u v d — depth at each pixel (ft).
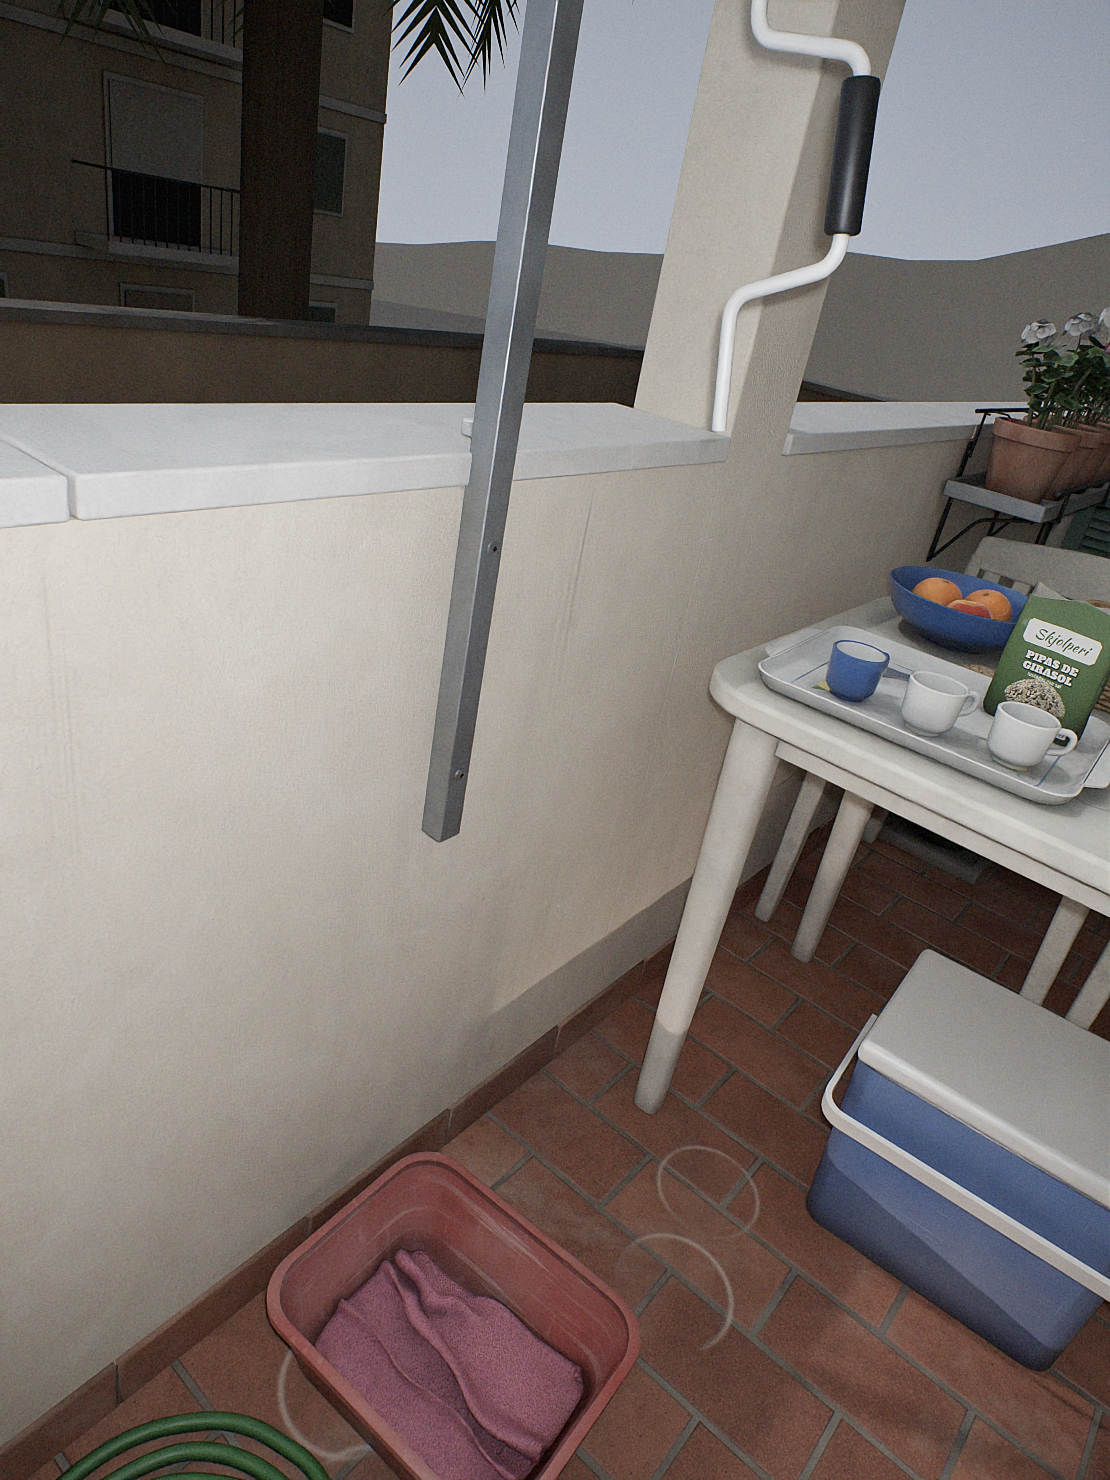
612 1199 4.438
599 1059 5.186
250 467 2.202
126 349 14.157
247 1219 3.532
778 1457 3.586
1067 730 3.465
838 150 2.170
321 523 2.453
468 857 3.665
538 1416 3.535
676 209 3.751
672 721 4.558
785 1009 5.807
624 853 4.772
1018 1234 3.698
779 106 3.409
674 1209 4.446
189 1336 3.517
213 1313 3.578
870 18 3.394
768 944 6.357
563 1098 4.908
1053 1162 3.680
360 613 2.691
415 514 2.695
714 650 4.588
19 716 2.045
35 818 2.176
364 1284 3.846
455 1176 3.956
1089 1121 3.857
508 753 3.577
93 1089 2.664
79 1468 3.137
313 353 16.611
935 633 4.557
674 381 3.947
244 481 2.202
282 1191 3.637
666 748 4.633
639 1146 4.735
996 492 5.993
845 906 6.898
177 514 2.132
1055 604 3.685
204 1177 3.224
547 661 3.521
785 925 6.567
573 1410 3.573
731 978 5.974
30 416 2.240
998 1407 3.896
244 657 2.442
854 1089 4.163
